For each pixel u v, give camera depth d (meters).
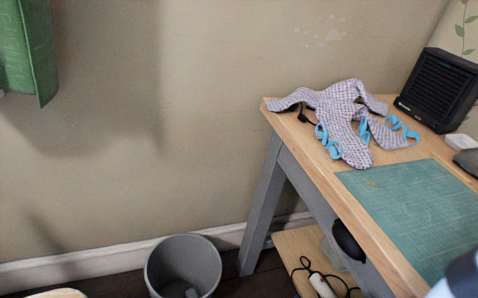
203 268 1.126
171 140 0.904
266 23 0.774
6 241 0.941
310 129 0.745
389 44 0.944
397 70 1.024
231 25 0.748
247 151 1.036
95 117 0.784
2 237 0.926
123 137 0.846
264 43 0.806
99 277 1.168
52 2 0.600
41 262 1.029
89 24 0.648
